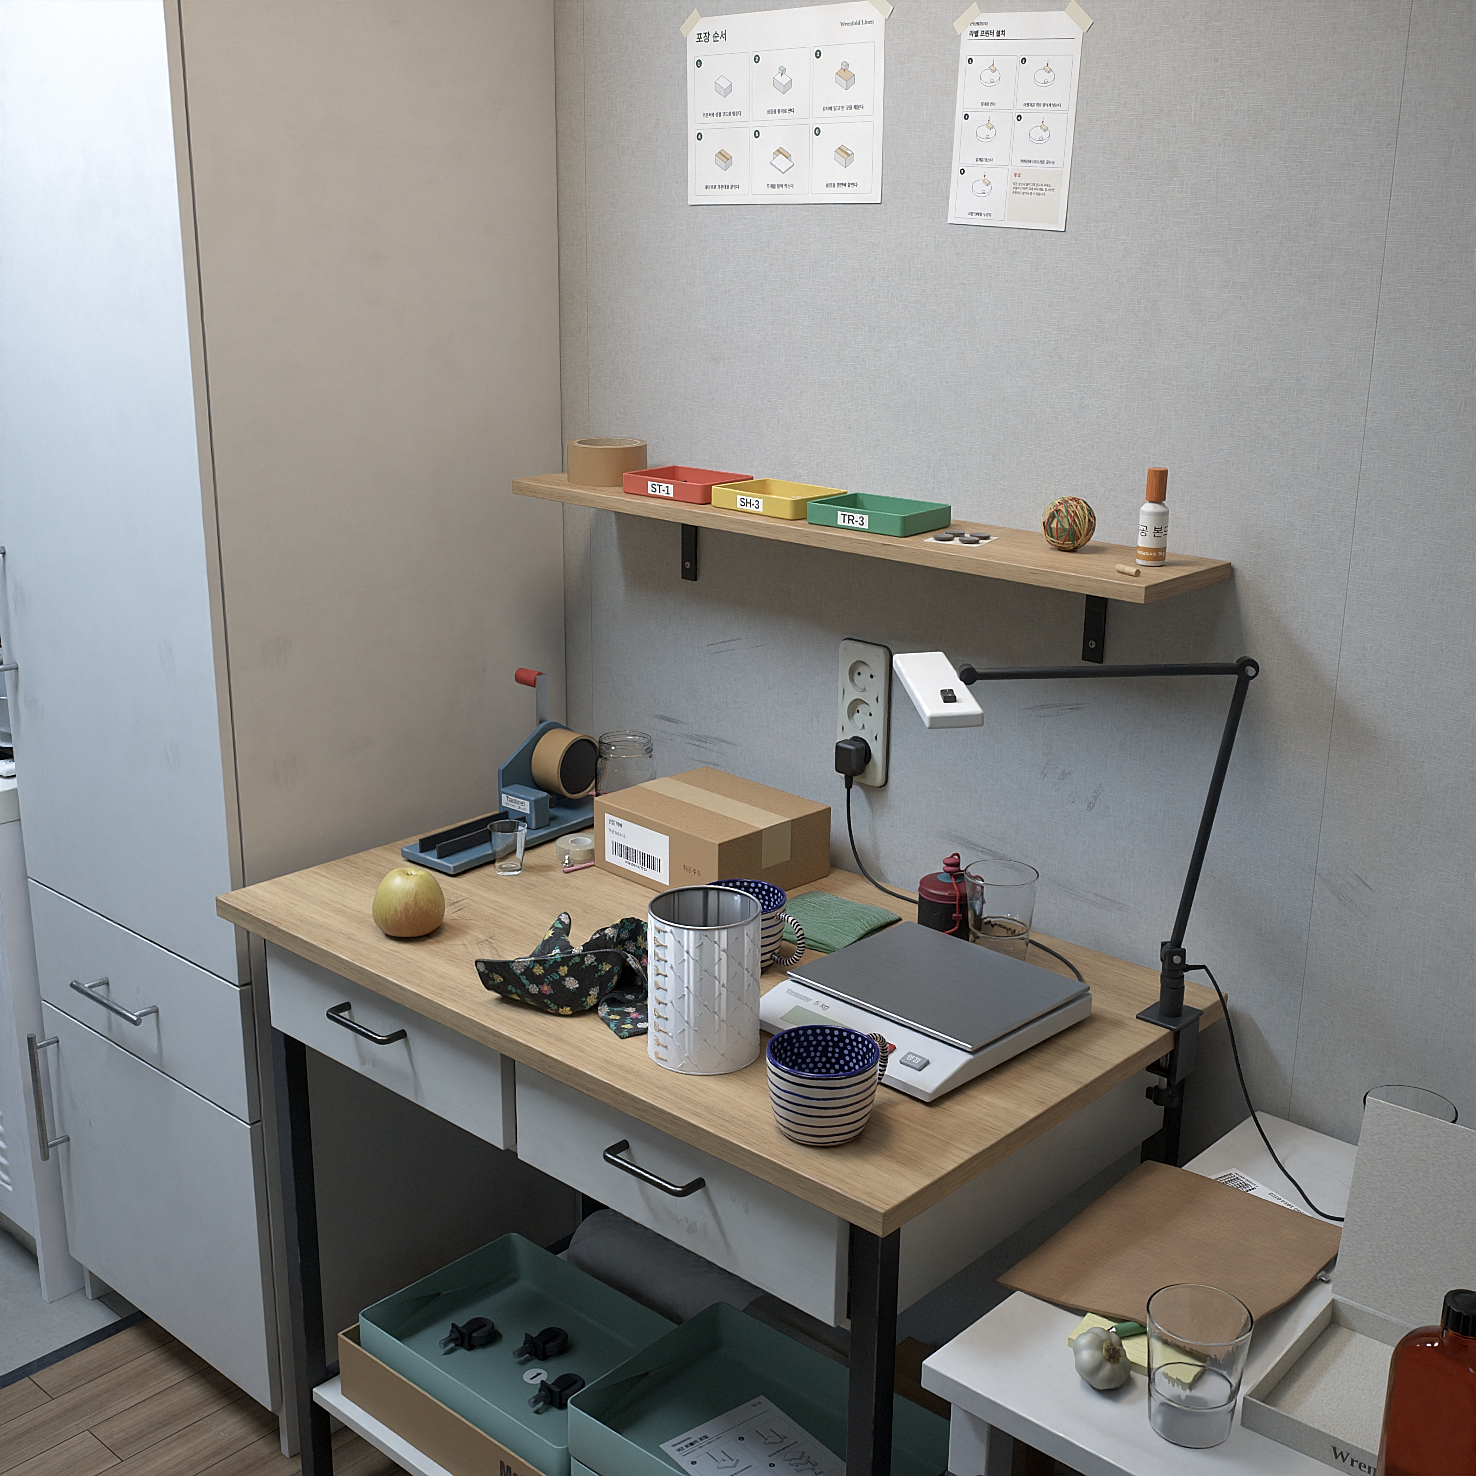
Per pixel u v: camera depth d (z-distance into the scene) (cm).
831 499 199.6
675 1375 213.2
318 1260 226.0
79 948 249.9
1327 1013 182.7
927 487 203.0
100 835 238.4
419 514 227.2
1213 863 188.0
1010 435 194.0
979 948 188.7
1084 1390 144.1
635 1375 207.3
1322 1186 174.3
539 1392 219.4
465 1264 238.2
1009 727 202.2
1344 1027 181.7
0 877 256.4
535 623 245.6
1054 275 186.3
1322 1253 161.6
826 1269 156.2
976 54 187.1
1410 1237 147.6
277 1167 231.8
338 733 224.8
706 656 232.5
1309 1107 186.3
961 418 197.9
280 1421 242.8
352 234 211.5
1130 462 184.8
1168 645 186.3
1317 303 168.1
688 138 216.1
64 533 227.8
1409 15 157.1
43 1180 271.5
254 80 198.3
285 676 217.3
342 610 221.5
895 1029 172.4
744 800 218.5
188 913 226.5
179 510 207.9
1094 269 183.0
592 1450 197.0
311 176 205.9
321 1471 233.8
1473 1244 144.5
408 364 221.2
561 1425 215.7
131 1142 251.5
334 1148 238.2
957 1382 145.2
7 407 231.1
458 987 187.5
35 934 258.7
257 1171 229.8
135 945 238.2
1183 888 191.1
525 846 225.8
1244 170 170.2
